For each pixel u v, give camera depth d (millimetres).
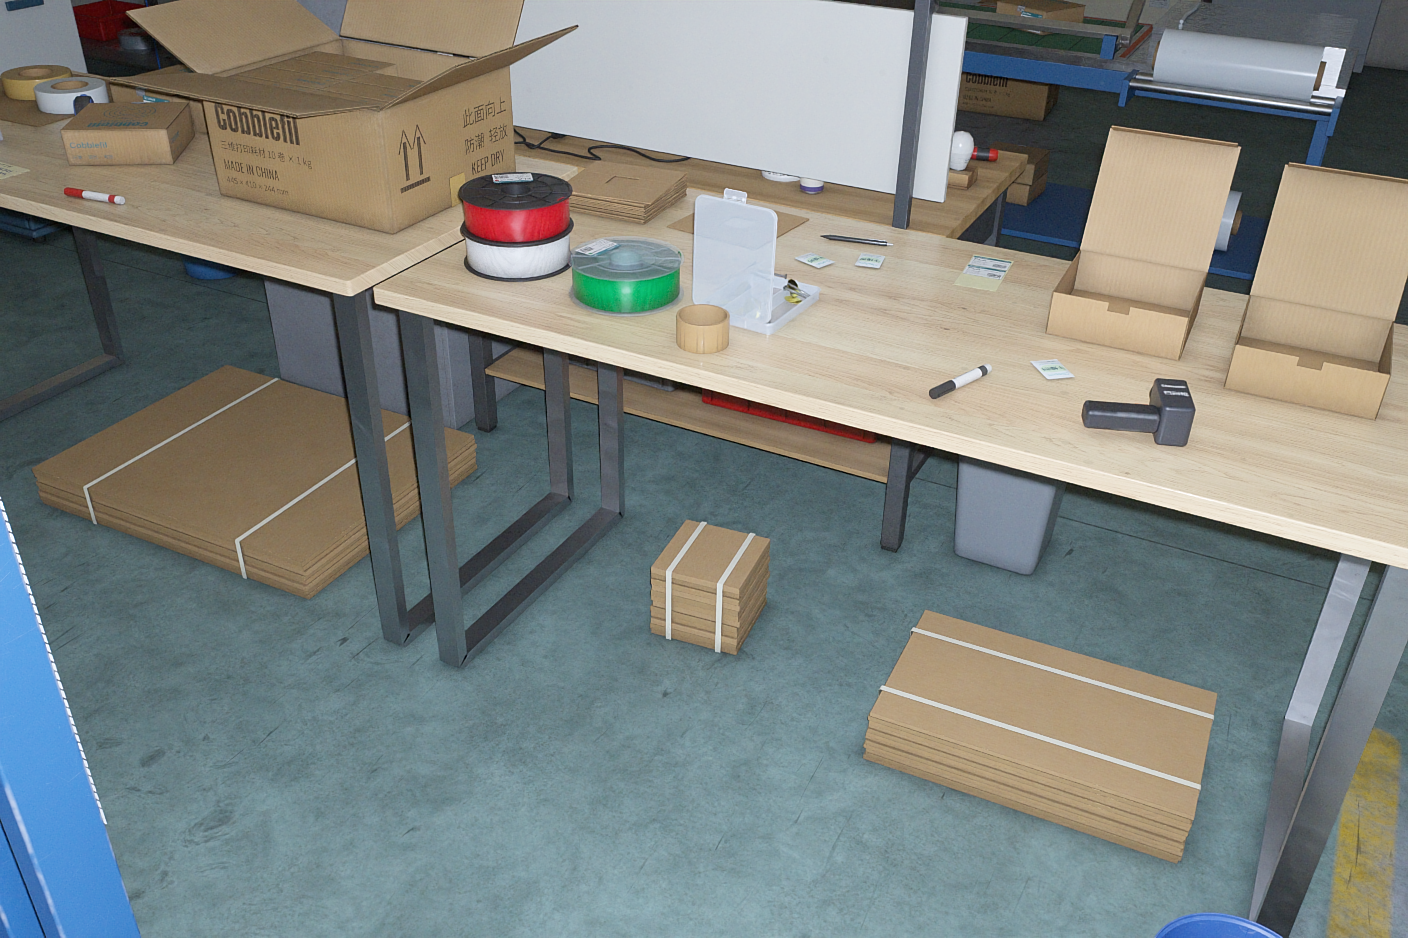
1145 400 1878
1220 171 2100
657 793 2344
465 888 2146
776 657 2687
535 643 2709
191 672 2603
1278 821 2281
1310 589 2943
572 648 2697
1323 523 1601
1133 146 2150
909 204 2570
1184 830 2189
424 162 2410
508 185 2238
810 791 2357
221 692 2553
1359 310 1980
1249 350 1872
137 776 2350
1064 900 2153
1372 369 1980
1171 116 6418
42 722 1048
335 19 3022
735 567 2656
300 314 3562
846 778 2388
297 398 3410
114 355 3765
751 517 3150
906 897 2151
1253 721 2550
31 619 1011
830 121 2584
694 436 3492
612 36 2723
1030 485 2825
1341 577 2329
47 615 2752
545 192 2215
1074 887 2178
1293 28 3955
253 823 2259
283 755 2405
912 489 3281
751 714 2533
